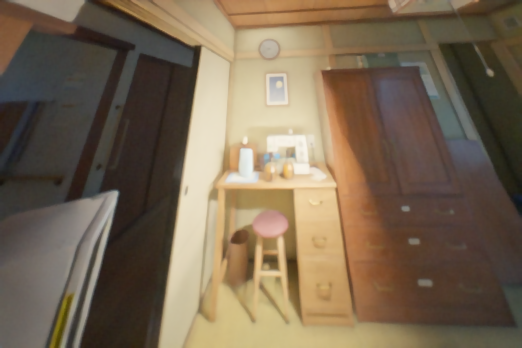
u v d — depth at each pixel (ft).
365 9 7.259
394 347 3.380
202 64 5.001
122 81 6.801
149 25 8.104
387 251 4.157
